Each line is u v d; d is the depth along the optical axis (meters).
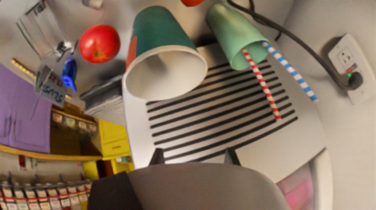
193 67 0.164
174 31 0.114
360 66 0.069
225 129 0.178
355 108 0.111
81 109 1.400
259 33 0.132
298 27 0.217
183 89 0.176
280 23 0.234
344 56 0.101
